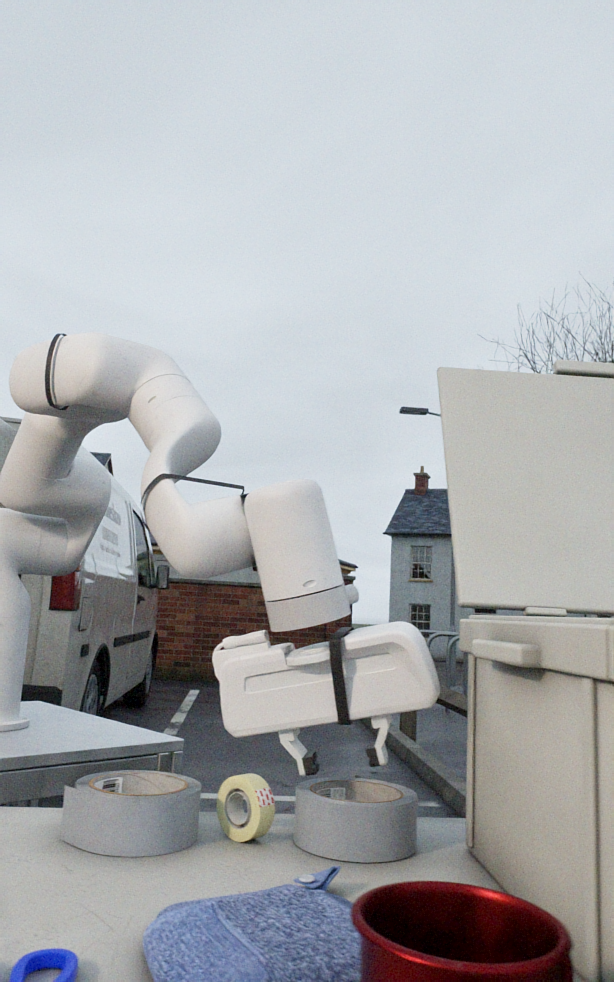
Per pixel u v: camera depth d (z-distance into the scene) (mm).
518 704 556
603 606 727
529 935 326
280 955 381
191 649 9486
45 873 555
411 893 348
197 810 650
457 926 346
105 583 4372
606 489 802
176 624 9525
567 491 797
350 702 659
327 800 636
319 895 473
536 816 508
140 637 5916
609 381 886
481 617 660
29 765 878
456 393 858
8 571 1056
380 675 652
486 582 732
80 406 925
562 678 480
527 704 538
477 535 759
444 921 347
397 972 283
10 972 406
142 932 464
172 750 1019
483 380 871
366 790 712
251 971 367
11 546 1061
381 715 655
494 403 854
